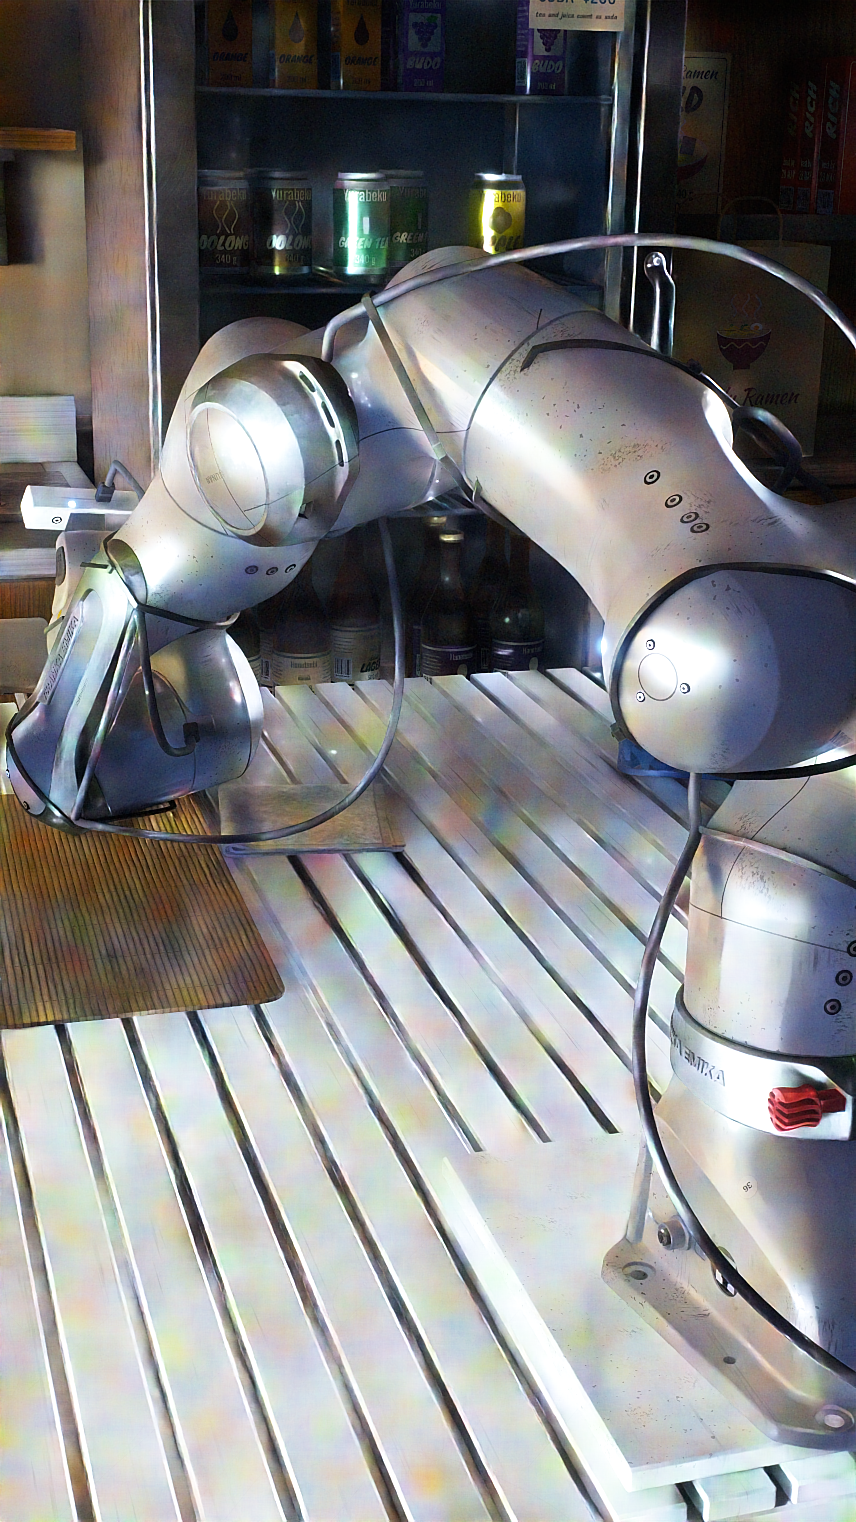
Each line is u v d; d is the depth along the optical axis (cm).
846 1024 90.4
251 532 105.6
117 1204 105.9
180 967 134.0
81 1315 96.1
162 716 137.0
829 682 81.2
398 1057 122.8
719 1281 92.8
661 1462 84.7
